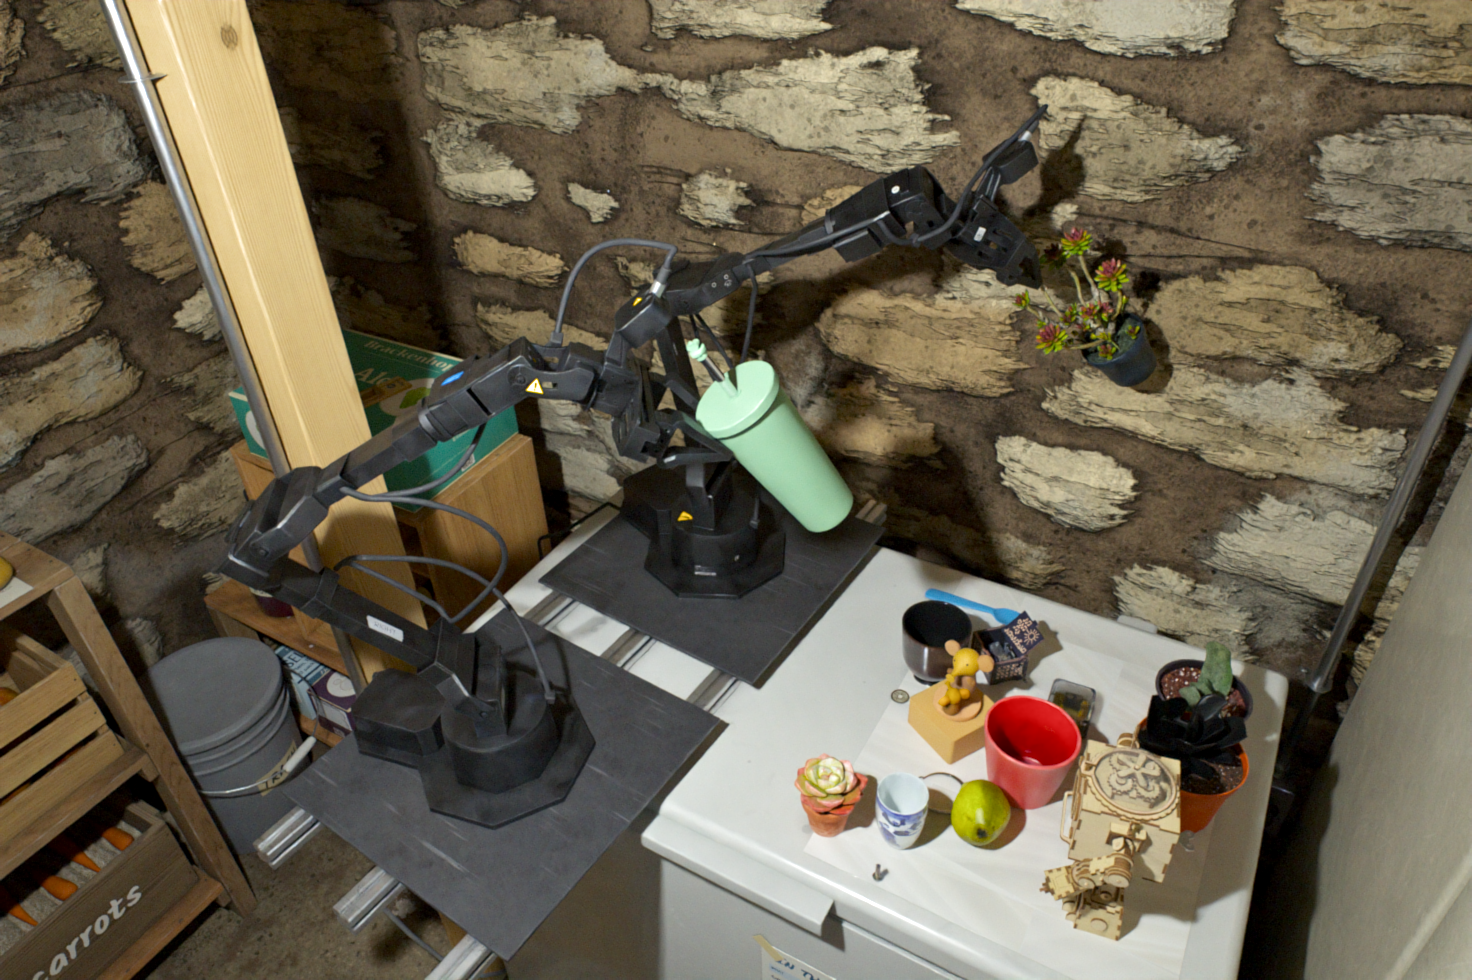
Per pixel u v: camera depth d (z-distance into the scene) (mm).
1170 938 1040
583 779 1194
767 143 1495
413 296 2114
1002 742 1214
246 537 954
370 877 1106
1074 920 1055
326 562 1310
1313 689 1415
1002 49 1254
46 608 1976
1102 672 1341
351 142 1932
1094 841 981
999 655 1339
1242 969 1623
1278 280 1215
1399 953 861
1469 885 749
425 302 2099
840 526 1561
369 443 969
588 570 1503
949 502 1673
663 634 1386
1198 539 1484
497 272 1922
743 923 1262
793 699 1329
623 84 1579
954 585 1494
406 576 1381
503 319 1976
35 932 1698
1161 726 1140
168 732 1972
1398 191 1107
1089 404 1434
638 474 1605
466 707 1105
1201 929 1047
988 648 1365
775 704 1323
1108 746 1018
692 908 1313
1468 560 1027
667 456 952
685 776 1236
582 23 1557
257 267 1052
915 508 1710
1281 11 1085
